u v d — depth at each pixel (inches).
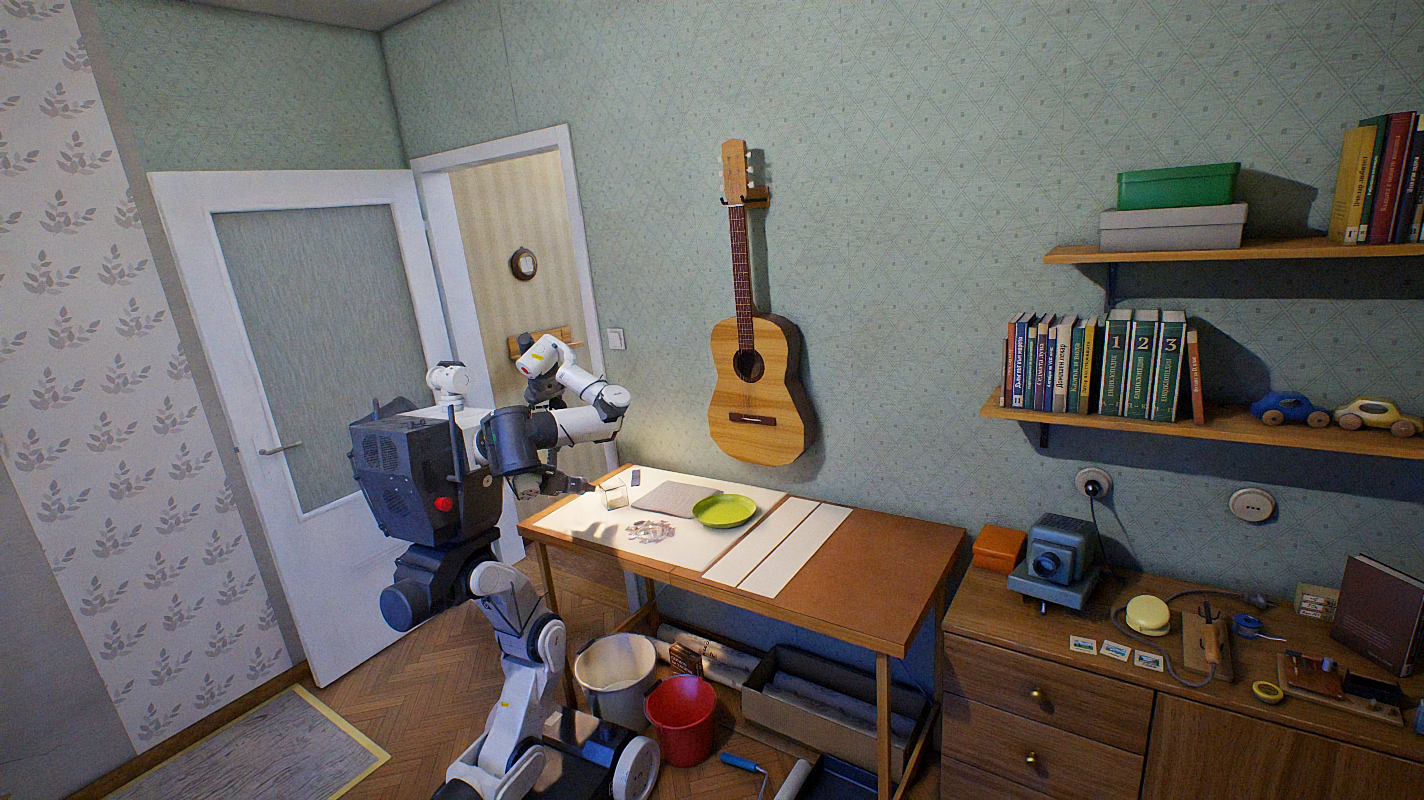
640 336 91.66
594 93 83.61
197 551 90.47
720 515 78.40
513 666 72.47
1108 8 51.55
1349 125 45.66
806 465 81.94
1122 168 54.22
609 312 93.76
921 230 65.26
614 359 96.04
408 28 100.55
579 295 148.21
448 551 58.94
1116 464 61.30
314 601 98.59
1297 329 50.72
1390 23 43.01
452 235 115.20
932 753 78.88
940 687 76.19
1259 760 45.87
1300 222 48.75
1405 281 46.35
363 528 104.49
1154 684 48.68
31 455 75.40
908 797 73.38
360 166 104.73
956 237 63.54
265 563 98.08
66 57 74.71
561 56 84.89
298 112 96.32
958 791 62.18
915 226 65.48
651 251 85.98
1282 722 44.38
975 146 60.16
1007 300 62.57
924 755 78.71
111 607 82.88
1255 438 47.79
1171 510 59.73
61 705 79.42
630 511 82.31
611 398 62.42
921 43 60.14
